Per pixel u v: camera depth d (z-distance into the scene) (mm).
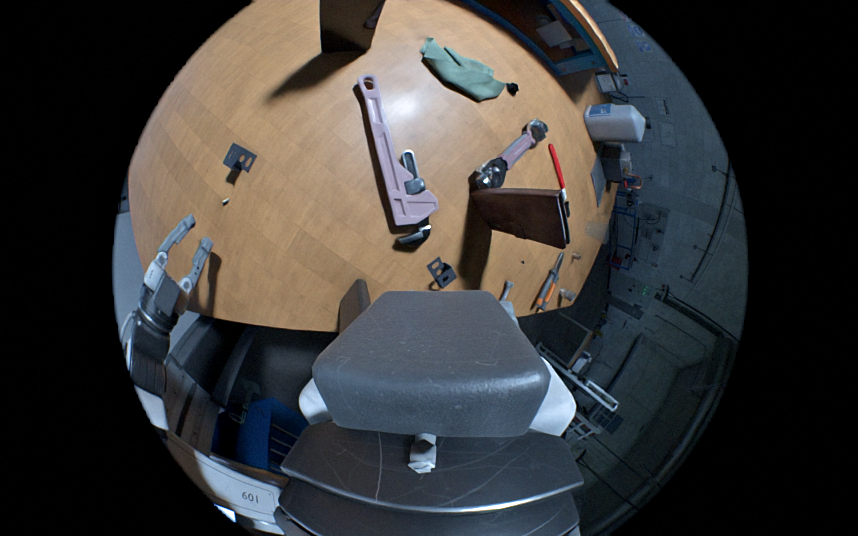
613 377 5070
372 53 134
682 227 1038
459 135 242
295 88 118
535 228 211
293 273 212
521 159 305
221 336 291
